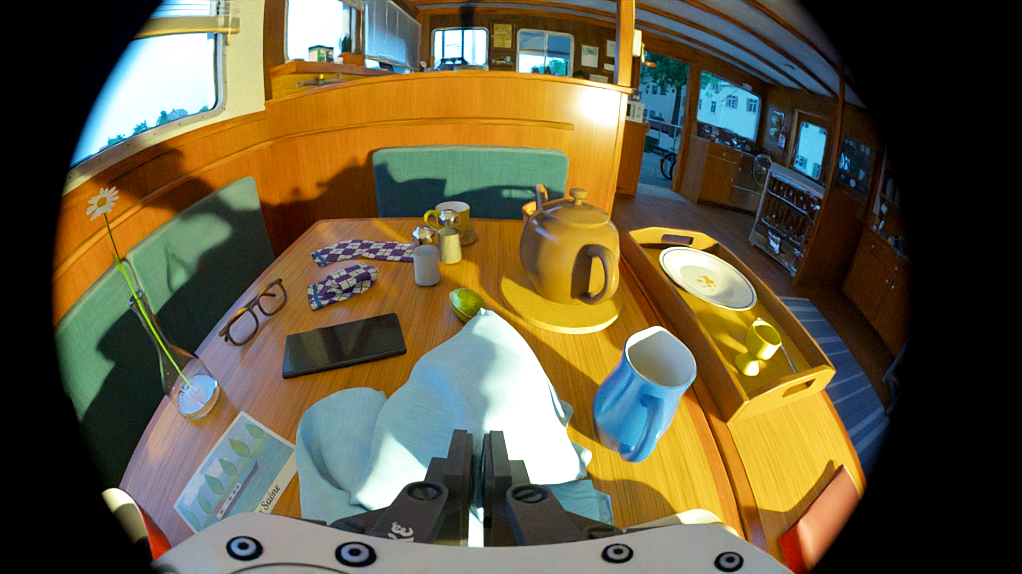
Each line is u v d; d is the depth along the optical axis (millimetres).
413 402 205
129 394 371
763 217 2335
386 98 997
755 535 139
